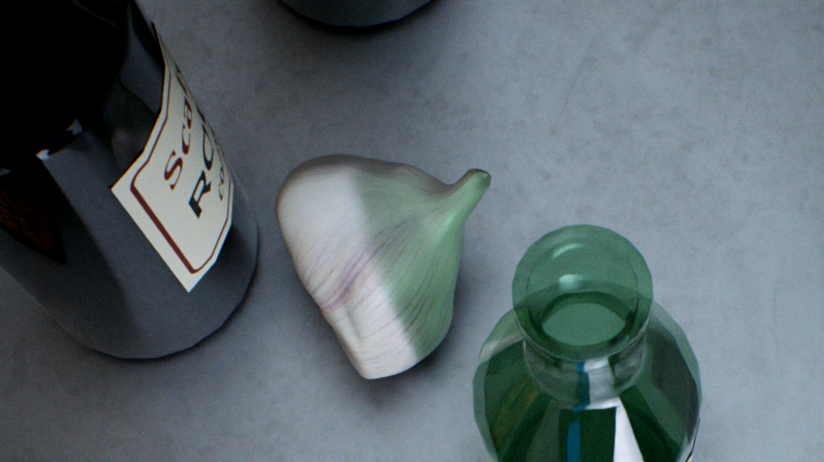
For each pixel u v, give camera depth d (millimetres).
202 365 582
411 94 598
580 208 588
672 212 587
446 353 580
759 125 592
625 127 593
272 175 594
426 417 576
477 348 580
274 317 584
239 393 580
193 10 607
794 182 588
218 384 580
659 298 582
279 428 577
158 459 576
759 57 597
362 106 598
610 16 602
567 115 595
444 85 598
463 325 582
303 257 538
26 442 579
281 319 584
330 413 577
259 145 596
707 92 595
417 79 599
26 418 580
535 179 591
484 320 582
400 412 577
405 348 543
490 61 600
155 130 455
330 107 598
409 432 575
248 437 577
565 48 600
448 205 538
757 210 586
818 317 579
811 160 589
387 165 550
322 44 603
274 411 578
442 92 598
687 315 580
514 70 599
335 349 581
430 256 537
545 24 602
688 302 581
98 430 579
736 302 580
